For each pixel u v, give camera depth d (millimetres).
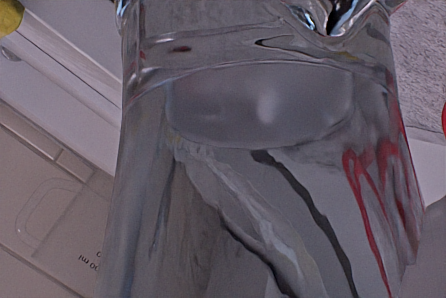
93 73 582
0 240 1124
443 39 273
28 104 967
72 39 542
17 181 1124
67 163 1145
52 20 536
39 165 1132
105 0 547
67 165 1146
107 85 591
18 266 1136
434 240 101
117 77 556
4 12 509
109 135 991
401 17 277
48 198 1141
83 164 1153
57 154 1139
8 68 953
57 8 537
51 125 978
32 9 531
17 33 608
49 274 1153
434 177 420
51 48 590
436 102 321
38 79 966
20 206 1129
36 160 1130
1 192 1117
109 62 553
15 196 1125
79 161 1151
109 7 549
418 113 342
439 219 103
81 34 544
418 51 292
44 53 617
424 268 99
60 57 600
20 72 958
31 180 1130
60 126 981
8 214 1124
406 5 267
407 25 279
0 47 936
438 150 383
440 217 103
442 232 101
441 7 255
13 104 969
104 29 549
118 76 556
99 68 555
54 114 977
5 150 1113
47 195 1140
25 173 1126
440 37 273
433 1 255
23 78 960
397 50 301
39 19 534
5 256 1128
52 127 979
